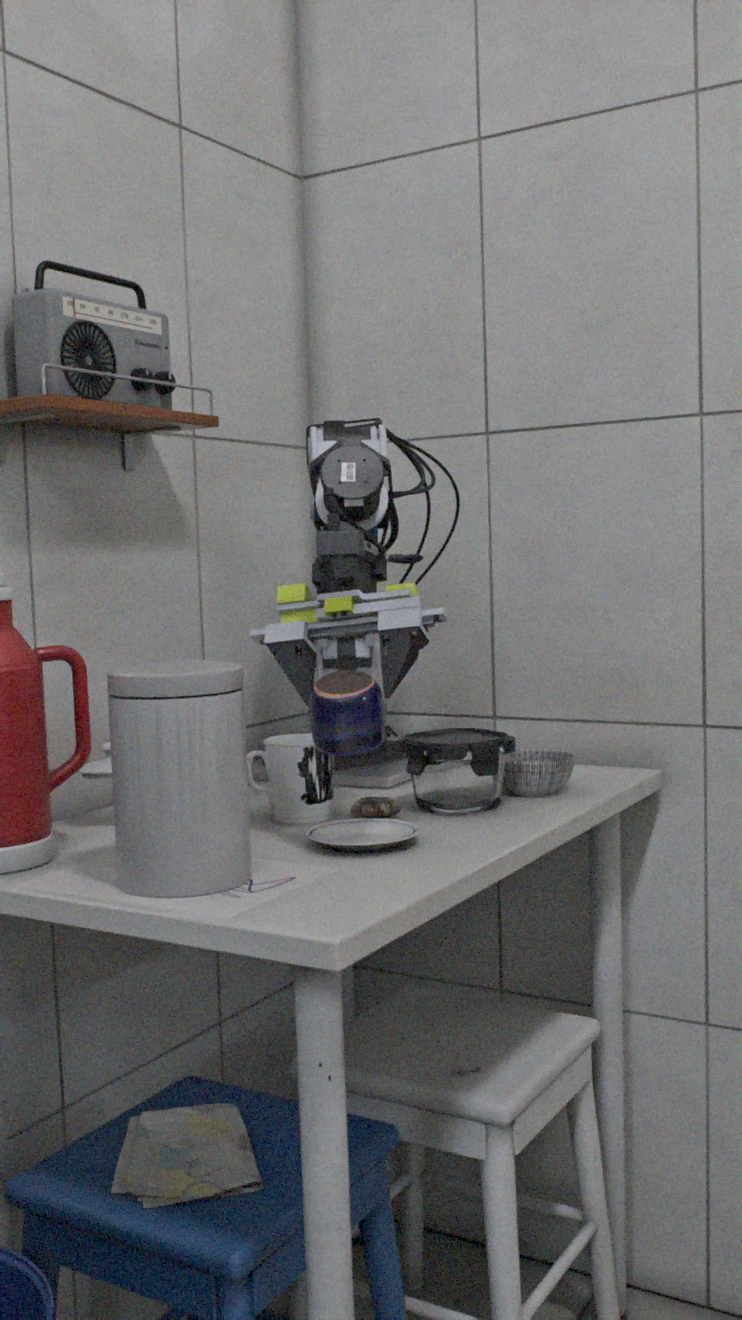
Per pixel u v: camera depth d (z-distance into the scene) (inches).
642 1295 67.56
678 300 62.13
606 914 63.04
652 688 64.69
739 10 59.31
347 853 48.16
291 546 72.61
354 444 47.40
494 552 68.67
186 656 64.56
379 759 65.43
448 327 68.84
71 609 57.33
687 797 64.27
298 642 48.34
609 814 57.22
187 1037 65.08
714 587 62.53
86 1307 58.80
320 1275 40.66
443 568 70.40
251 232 68.73
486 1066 56.12
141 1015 61.92
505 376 67.34
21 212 54.28
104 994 59.59
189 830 42.33
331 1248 40.56
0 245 53.27
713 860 63.85
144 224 61.20
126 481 60.43
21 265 54.33
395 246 70.08
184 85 63.57
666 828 65.01
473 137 67.01
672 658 64.00
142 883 42.71
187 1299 42.72
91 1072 58.89
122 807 43.01
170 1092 54.47
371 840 49.37
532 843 49.61
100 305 53.90
